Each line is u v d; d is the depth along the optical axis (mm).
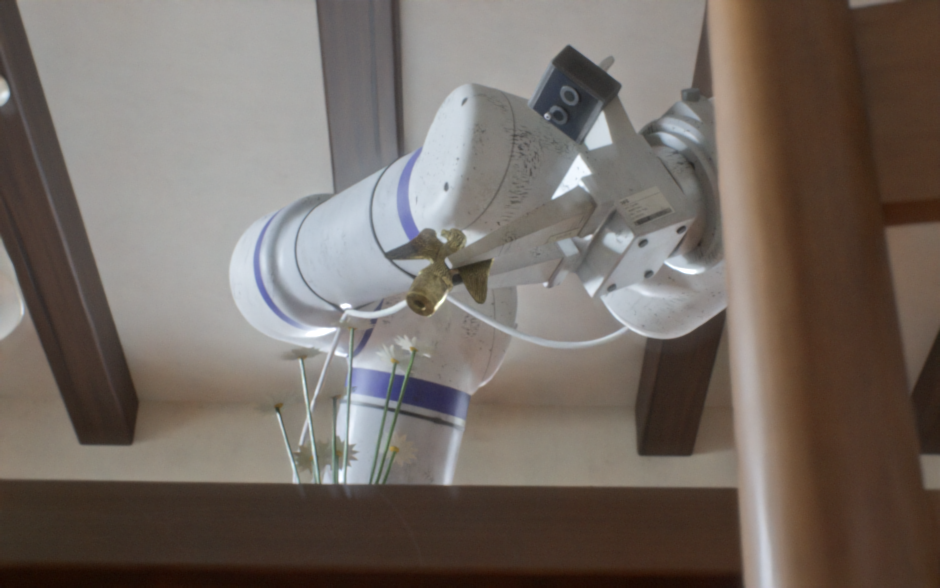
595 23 2678
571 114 918
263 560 480
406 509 491
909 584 250
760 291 282
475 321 1540
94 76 2792
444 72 2778
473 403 3673
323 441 3614
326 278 1306
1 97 2634
